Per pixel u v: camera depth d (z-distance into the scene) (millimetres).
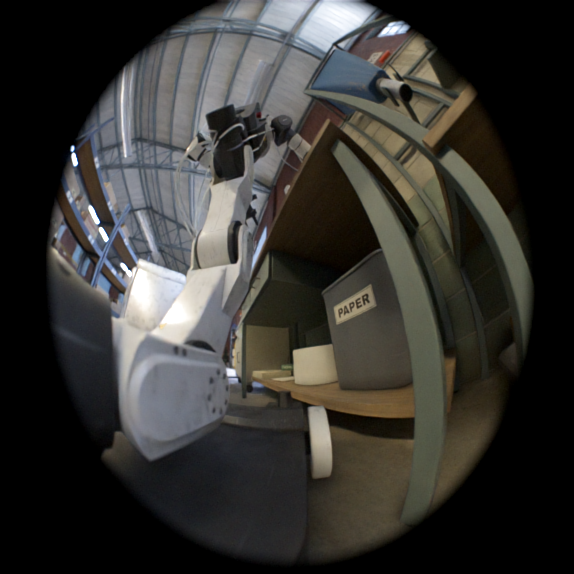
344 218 632
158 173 4568
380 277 403
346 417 591
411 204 697
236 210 430
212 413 142
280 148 3910
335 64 572
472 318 305
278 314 1184
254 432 245
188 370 122
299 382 730
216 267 353
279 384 798
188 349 140
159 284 970
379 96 490
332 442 387
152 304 876
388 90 355
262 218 6043
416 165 620
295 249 803
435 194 523
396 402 208
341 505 103
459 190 100
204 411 128
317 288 828
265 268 788
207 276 323
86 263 3594
